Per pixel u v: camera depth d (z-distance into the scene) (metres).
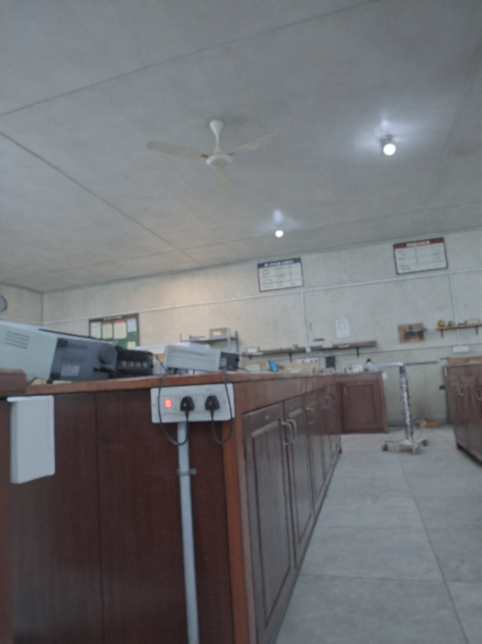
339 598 1.577
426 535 2.121
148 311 7.946
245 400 1.224
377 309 6.736
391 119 3.530
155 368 2.024
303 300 7.106
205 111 3.279
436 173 4.558
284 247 6.865
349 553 1.981
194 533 1.103
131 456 1.182
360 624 1.395
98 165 3.962
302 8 2.385
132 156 3.852
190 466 1.128
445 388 6.262
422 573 1.720
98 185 4.354
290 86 3.052
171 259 7.106
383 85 3.094
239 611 1.043
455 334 6.354
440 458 3.929
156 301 7.921
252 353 6.972
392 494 2.895
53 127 3.330
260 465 1.293
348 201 5.191
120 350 1.575
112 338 8.092
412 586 1.620
